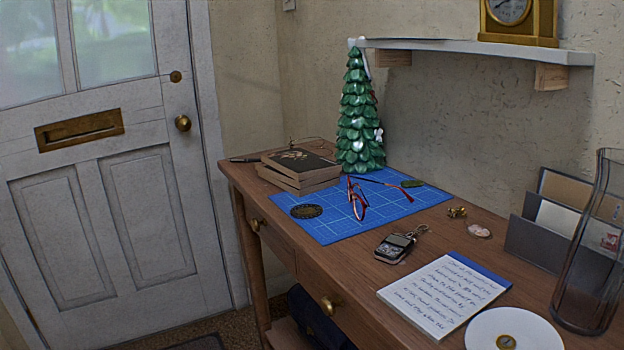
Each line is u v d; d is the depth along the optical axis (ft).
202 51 3.743
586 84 1.362
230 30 3.860
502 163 1.922
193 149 4.100
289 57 3.985
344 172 2.745
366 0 2.605
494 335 1.123
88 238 3.782
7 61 2.797
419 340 1.185
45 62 3.012
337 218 2.059
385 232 1.898
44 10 2.836
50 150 3.250
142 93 3.613
